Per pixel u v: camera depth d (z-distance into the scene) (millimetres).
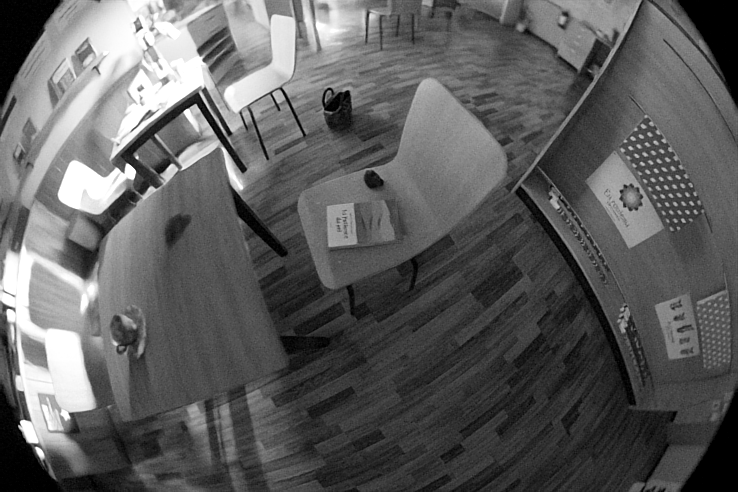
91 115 731
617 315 936
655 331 697
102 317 414
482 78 1901
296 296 1184
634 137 516
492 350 1055
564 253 1193
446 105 556
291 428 938
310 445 905
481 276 1197
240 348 408
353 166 1466
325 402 993
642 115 465
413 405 979
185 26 1183
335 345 1095
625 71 420
